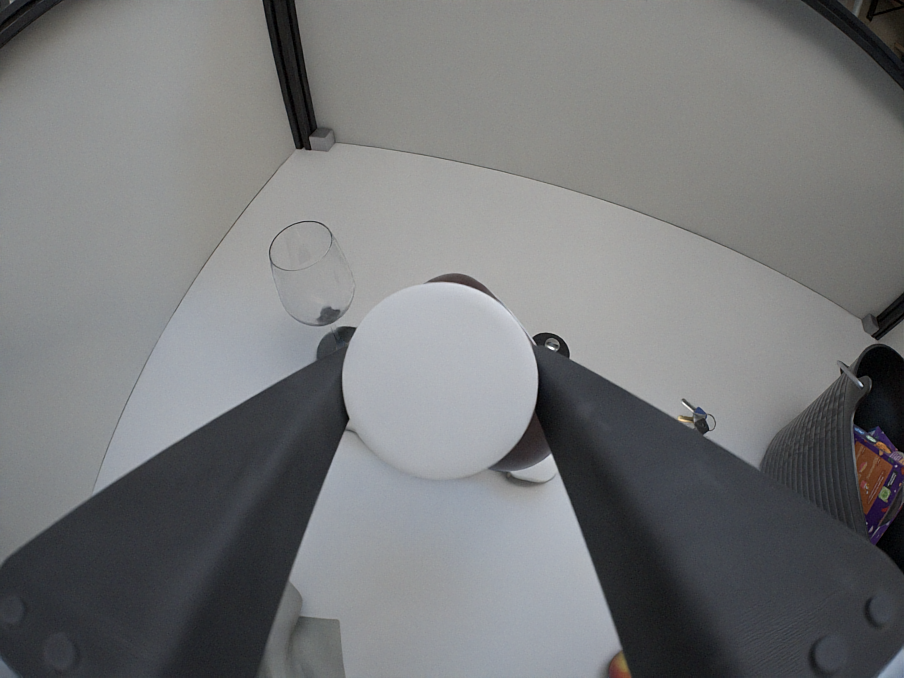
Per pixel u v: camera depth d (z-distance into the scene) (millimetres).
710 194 586
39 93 174
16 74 127
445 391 78
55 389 321
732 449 474
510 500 445
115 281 404
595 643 358
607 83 493
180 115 413
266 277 580
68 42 173
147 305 480
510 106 587
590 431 58
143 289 464
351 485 445
